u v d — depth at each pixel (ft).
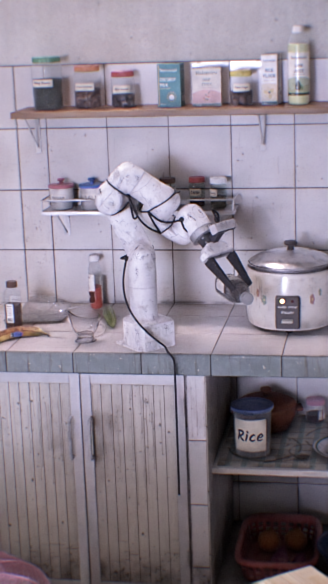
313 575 9.475
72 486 11.769
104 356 11.301
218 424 12.167
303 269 11.521
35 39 12.591
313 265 11.579
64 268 13.139
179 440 11.443
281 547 12.402
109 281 13.087
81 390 11.487
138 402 11.431
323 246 12.589
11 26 12.600
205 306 12.852
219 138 12.494
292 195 12.512
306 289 11.555
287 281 11.528
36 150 12.844
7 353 11.464
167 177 12.500
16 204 13.050
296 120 12.313
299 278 11.516
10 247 13.185
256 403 11.918
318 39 12.100
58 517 11.879
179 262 12.899
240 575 12.236
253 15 12.150
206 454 11.446
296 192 12.496
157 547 11.776
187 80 12.401
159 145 12.620
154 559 11.814
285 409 12.420
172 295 13.005
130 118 12.601
